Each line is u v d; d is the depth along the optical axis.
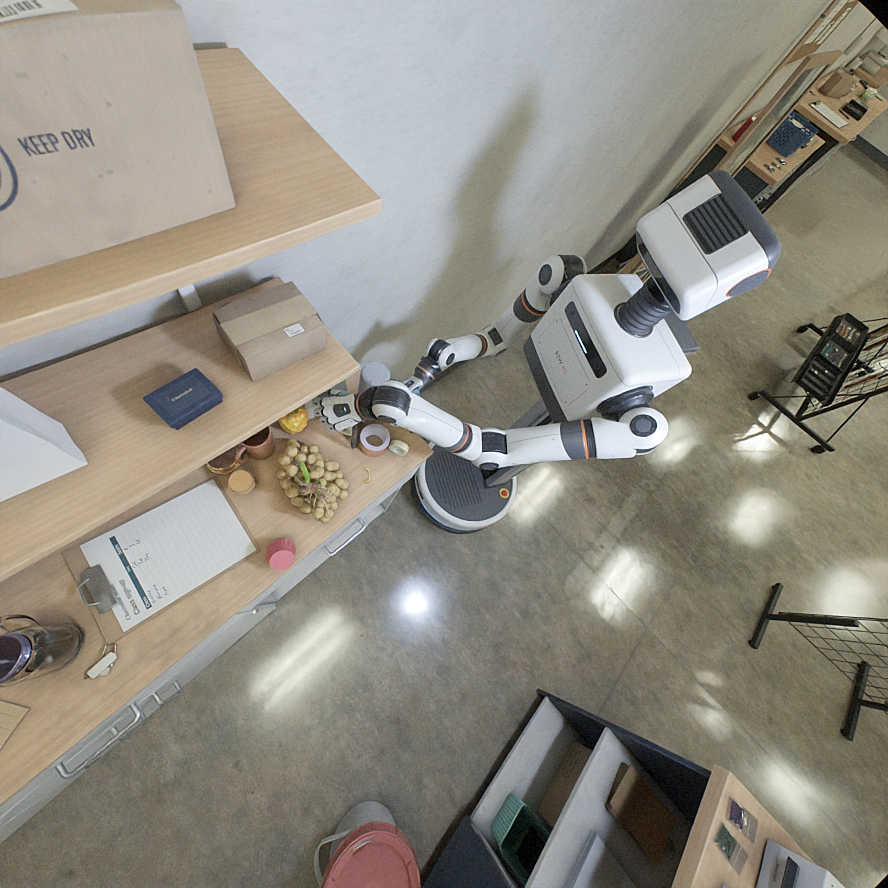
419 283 1.167
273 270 0.720
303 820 1.381
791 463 2.766
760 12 1.424
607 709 1.787
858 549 2.584
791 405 3.029
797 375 2.758
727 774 0.927
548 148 1.085
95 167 0.258
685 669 1.960
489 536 1.976
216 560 0.835
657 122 1.531
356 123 0.610
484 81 0.733
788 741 1.950
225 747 1.401
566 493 2.198
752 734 1.917
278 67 0.484
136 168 0.272
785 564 2.389
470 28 0.632
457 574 1.857
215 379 0.607
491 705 1.669
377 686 1.589
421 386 0.983
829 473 2.816
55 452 0.464
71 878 1.214
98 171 0.260
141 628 0.762
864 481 2.868
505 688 1.710
